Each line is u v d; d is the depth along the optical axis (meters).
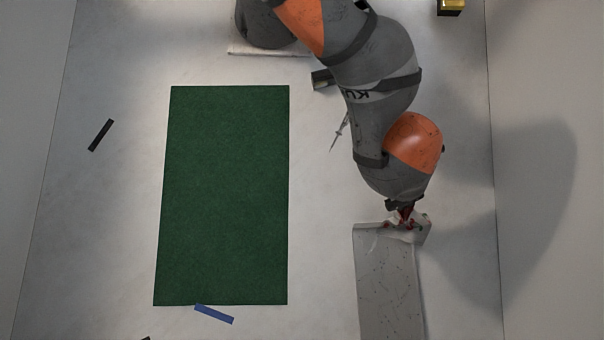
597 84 0.668
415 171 0.638
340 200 1.020
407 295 0.965
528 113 0.874
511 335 0.910
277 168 1.037
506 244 0.947
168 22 1.141
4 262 0.929
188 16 1.144
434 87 1.084
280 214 1.011
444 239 0.994
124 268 0.992
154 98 1.090
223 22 1.138
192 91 1.089
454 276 0.975
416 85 0.560
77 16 1.149
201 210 1.016
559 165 0.758
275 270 0.980
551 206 0.777
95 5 1.156
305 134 1.061
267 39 1.064
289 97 1.080
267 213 1.012
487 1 1.116
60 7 1.088
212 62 1.111
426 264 0.982
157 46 1.125
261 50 1.100
